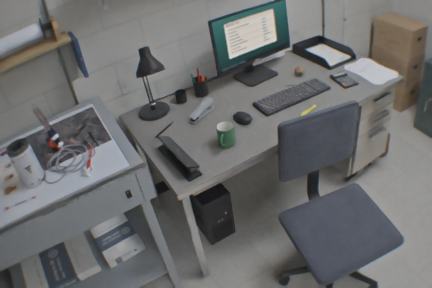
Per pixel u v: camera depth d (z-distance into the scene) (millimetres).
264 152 1586
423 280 1666
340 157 1627
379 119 1989
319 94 1882
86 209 1268
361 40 2832
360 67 2067
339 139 1551
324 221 1579
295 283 1833
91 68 1822
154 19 1866
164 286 1926
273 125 1716
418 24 2509
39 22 1547
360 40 2825
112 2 1697
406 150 2504
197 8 1961
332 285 1664
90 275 1744
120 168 1331
